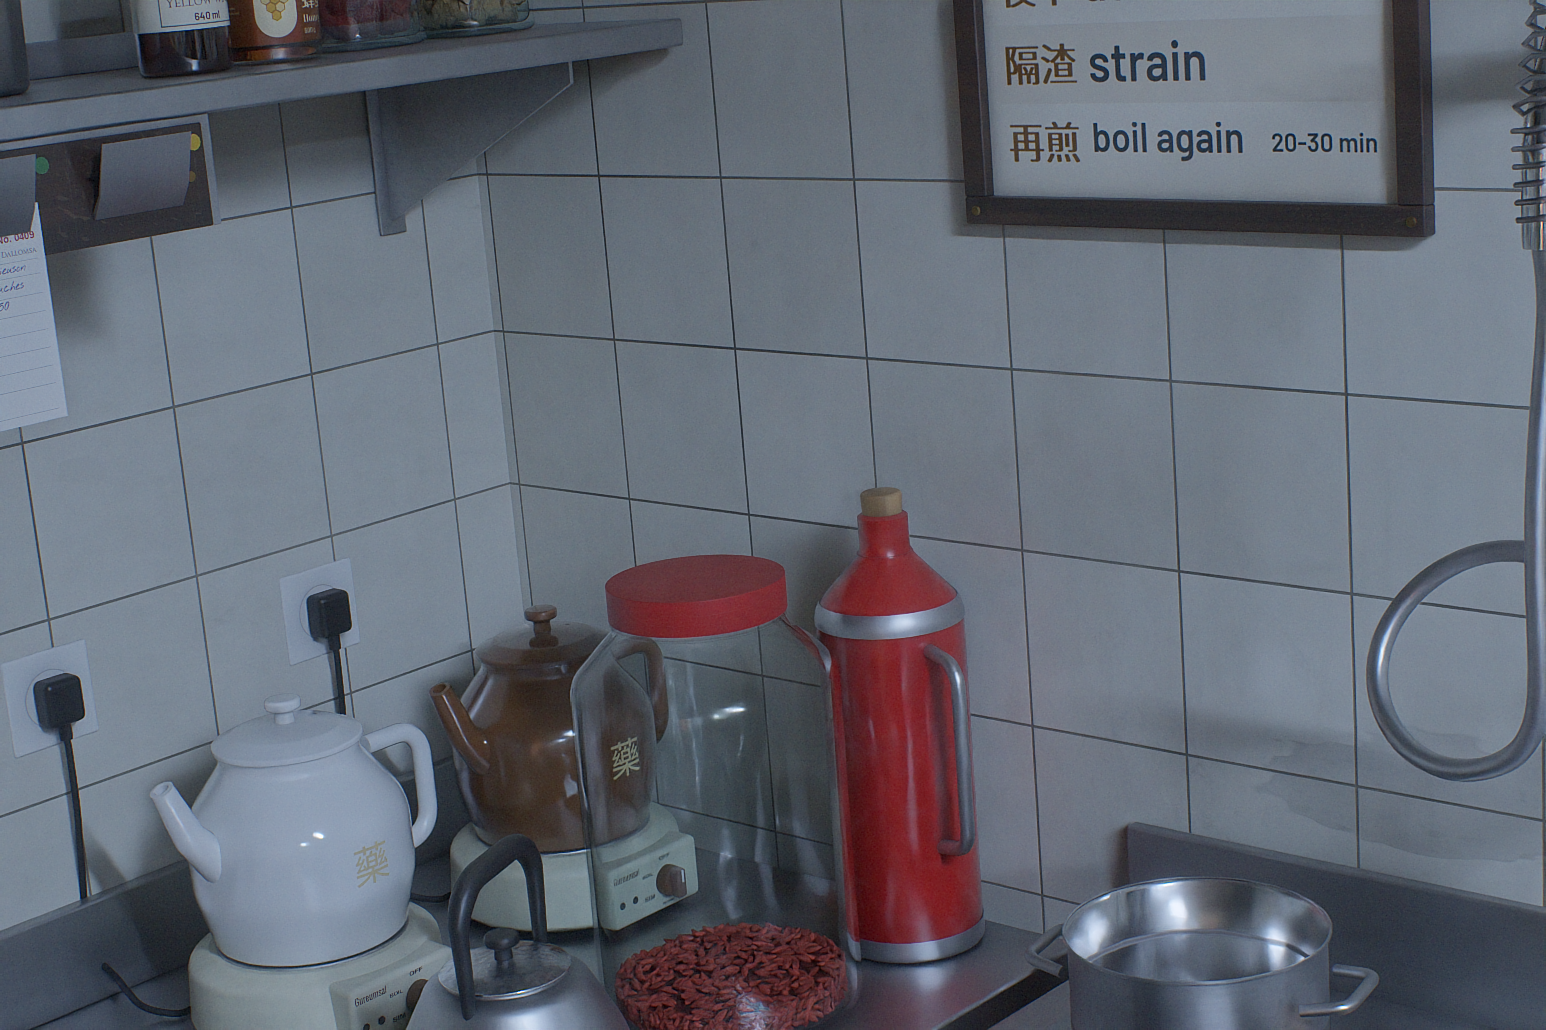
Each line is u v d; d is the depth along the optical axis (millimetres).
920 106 2078
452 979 1864
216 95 1860
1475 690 1859
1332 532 1910
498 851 1863
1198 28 1881
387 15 2108
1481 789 1874
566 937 2260
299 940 2043
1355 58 1802
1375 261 1835
